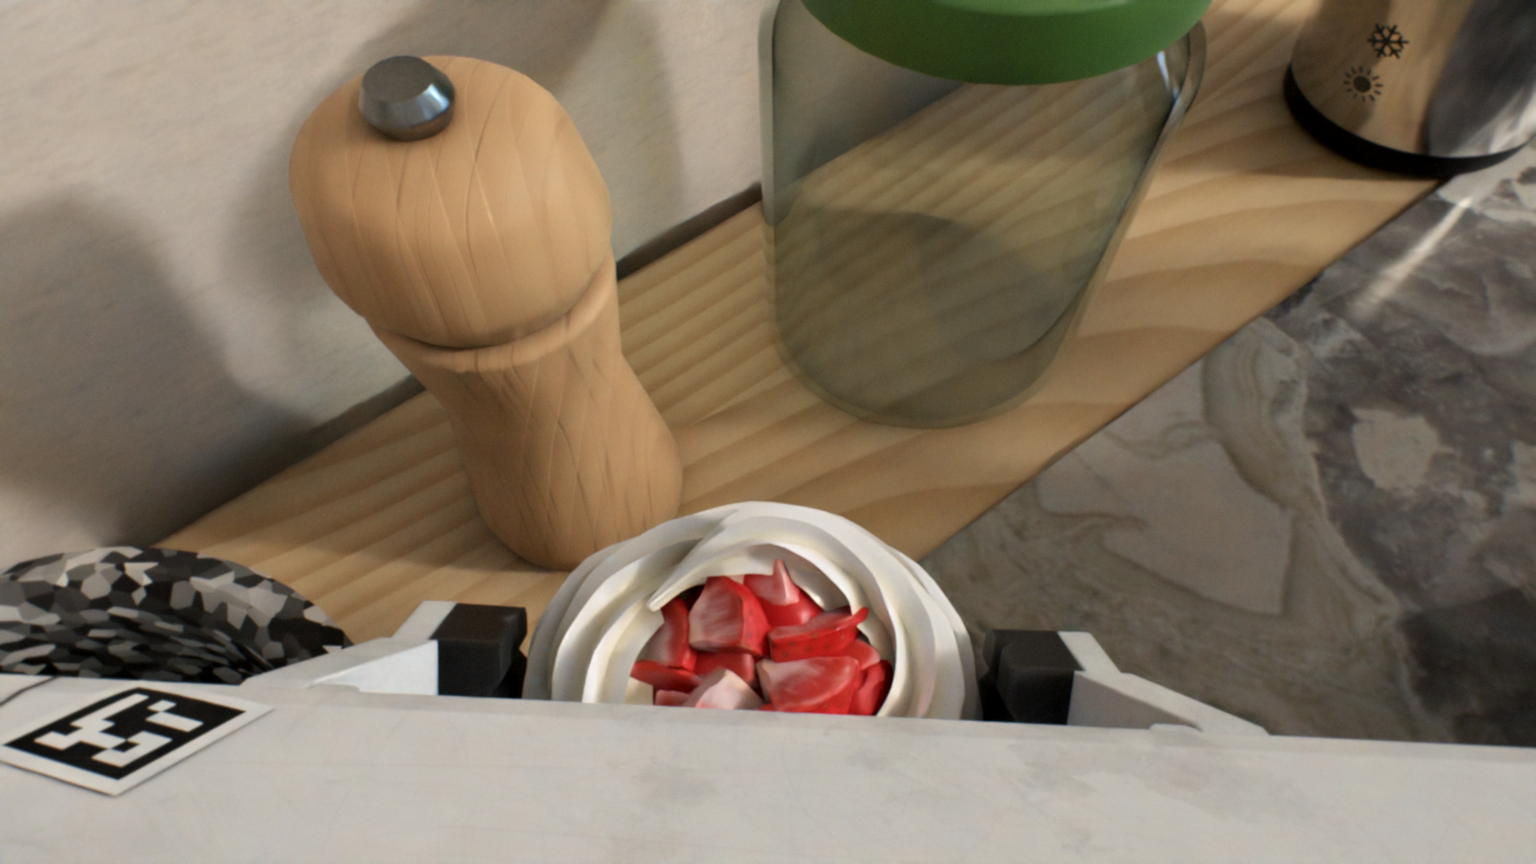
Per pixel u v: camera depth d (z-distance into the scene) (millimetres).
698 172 341
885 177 347
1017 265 328
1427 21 291
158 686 110
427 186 153
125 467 284
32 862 81
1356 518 281
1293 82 351
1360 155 339
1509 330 310
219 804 90
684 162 333
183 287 250
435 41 241
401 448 301
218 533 289
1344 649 264
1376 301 316
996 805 95
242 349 277
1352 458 290
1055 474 290
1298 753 107
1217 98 361
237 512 292
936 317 319
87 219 222
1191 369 305
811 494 291
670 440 274
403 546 286
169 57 206
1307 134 352
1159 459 291
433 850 85
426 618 152
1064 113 359
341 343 299
